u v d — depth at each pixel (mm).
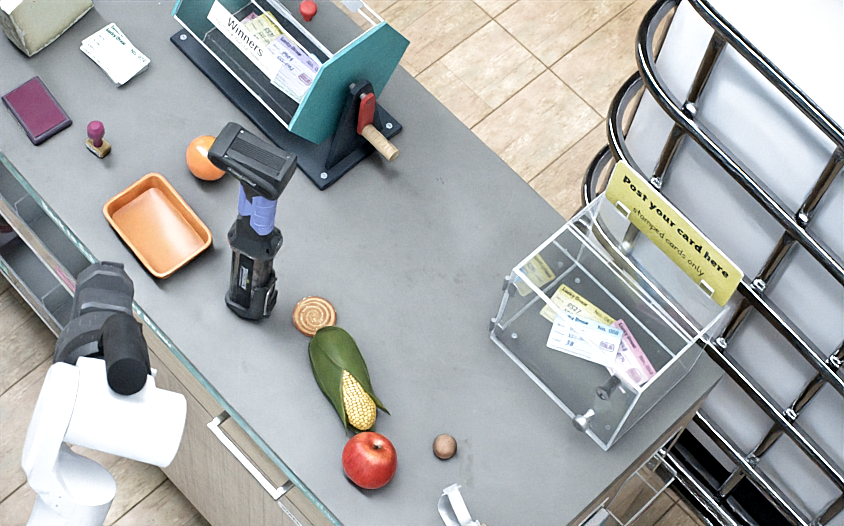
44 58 2119
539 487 1907
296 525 2152
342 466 1895
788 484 2552
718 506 2743
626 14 3364
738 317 2308
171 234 2011
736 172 2070
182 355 1946
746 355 2404
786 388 2365
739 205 2172
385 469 1841
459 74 3249
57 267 2409
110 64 2110
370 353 1966
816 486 2469
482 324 1999
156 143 2074
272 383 1935
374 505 1877
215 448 2241
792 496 2571
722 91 2043
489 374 1969
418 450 1914
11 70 2105
